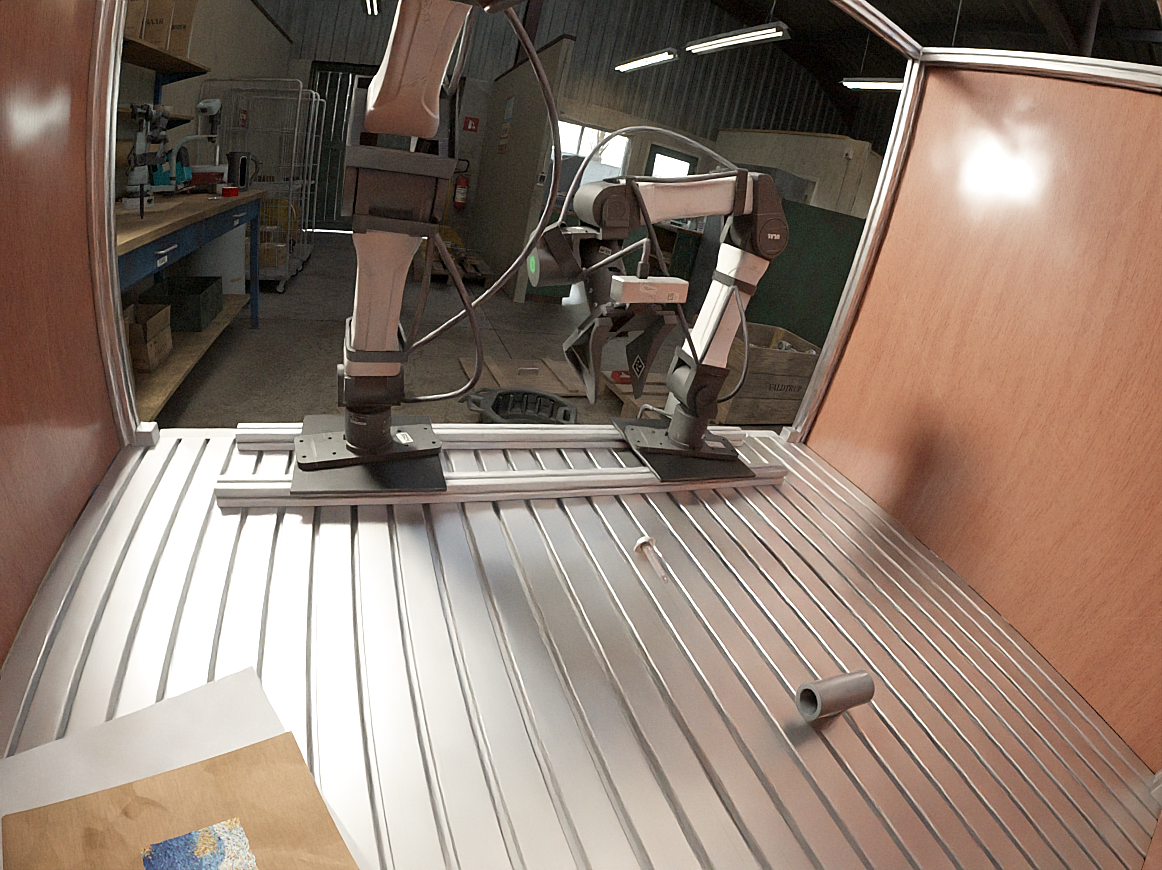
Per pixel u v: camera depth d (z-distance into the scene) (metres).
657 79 6.530
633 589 0.589
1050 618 0.561
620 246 6.694
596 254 0.619
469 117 6.103
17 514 0.330
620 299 0.534
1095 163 0.454
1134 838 0.272
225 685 0.357
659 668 0.490
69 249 0.403
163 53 1.519
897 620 0.608
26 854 0.165
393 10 5.019
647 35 6.126
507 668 0.471
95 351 0.499
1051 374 0.579
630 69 5.798
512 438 0.808
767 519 0.783
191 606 0.415
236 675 0.370
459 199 6.514
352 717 0.373
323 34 4.880
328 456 0.616
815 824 0.345
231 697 0.350
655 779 0.378
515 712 0.416
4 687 0.255
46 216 0.343
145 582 0.419
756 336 3.010
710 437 0.900
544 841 0.316
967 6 3.641
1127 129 0.392
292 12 4.585
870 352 0.921
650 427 0.909
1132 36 2.226
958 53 0.604
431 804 0.325
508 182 4.918
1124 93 0.378
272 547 0.520
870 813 0.353
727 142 7.044
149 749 0.281
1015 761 0.396
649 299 0.547
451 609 0.509
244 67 3.422
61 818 0.200
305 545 0.534
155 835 0.227
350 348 0.521
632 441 0.828
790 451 1.038
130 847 0.210
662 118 6.901
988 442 0.690
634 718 0.434
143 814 0.235
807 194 8.295
